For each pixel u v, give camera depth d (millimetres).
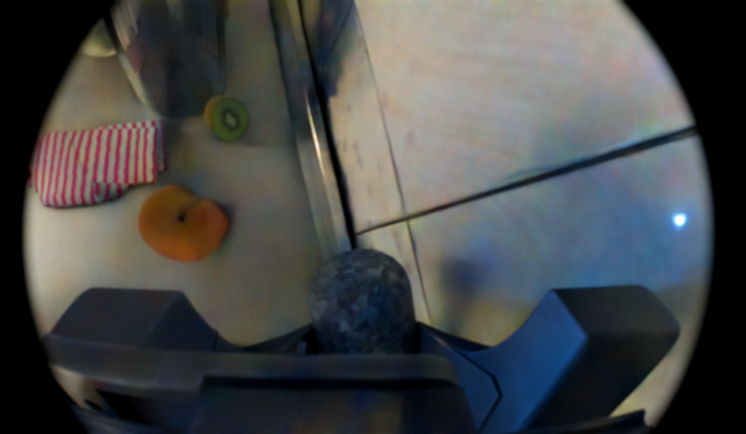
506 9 123
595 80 99
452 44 158
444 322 221
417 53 186
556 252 129
